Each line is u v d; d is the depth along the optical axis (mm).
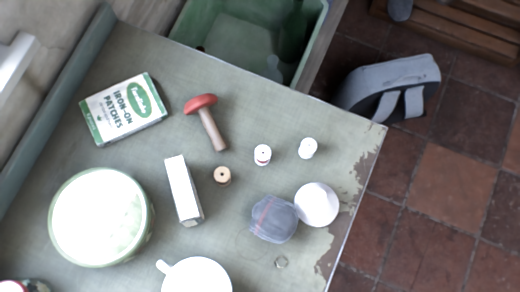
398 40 1917
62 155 844
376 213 1723
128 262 794
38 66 773
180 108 871
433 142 1802
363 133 861
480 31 1932
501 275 1668
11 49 680
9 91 680
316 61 1448
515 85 1868
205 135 857
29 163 821
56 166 838
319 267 795
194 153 847
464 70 1884
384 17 1917
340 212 821
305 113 871
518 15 1631
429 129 1817
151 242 803
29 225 809
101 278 786
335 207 800
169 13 1217
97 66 892
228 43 1456
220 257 798
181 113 868
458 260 1680
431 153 1787
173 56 900
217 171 795
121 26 916
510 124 1826
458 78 1876
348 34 1922
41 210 816
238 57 1443
